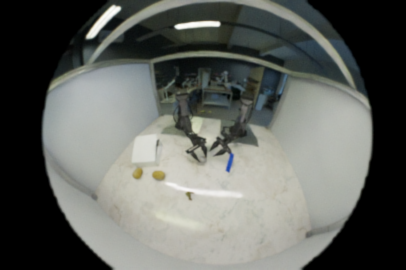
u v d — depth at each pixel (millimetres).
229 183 465
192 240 206
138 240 135
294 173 463
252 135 837
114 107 437
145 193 359
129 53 1615
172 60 4640
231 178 492
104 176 339
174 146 688
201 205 358
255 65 5041
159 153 575
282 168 520
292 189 365
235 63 5272
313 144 343
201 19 1718
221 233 239
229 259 119
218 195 406
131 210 254
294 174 456
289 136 623
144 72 646
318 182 224
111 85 355
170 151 642
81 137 186
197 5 885
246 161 597
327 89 187
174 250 149
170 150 650
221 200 382
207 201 377
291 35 1109
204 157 517
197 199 383
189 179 477
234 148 704
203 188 438
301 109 473
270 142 776
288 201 309
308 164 356
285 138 679
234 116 3194
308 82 346
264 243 154
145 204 309
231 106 4101
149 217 259
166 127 878
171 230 233
